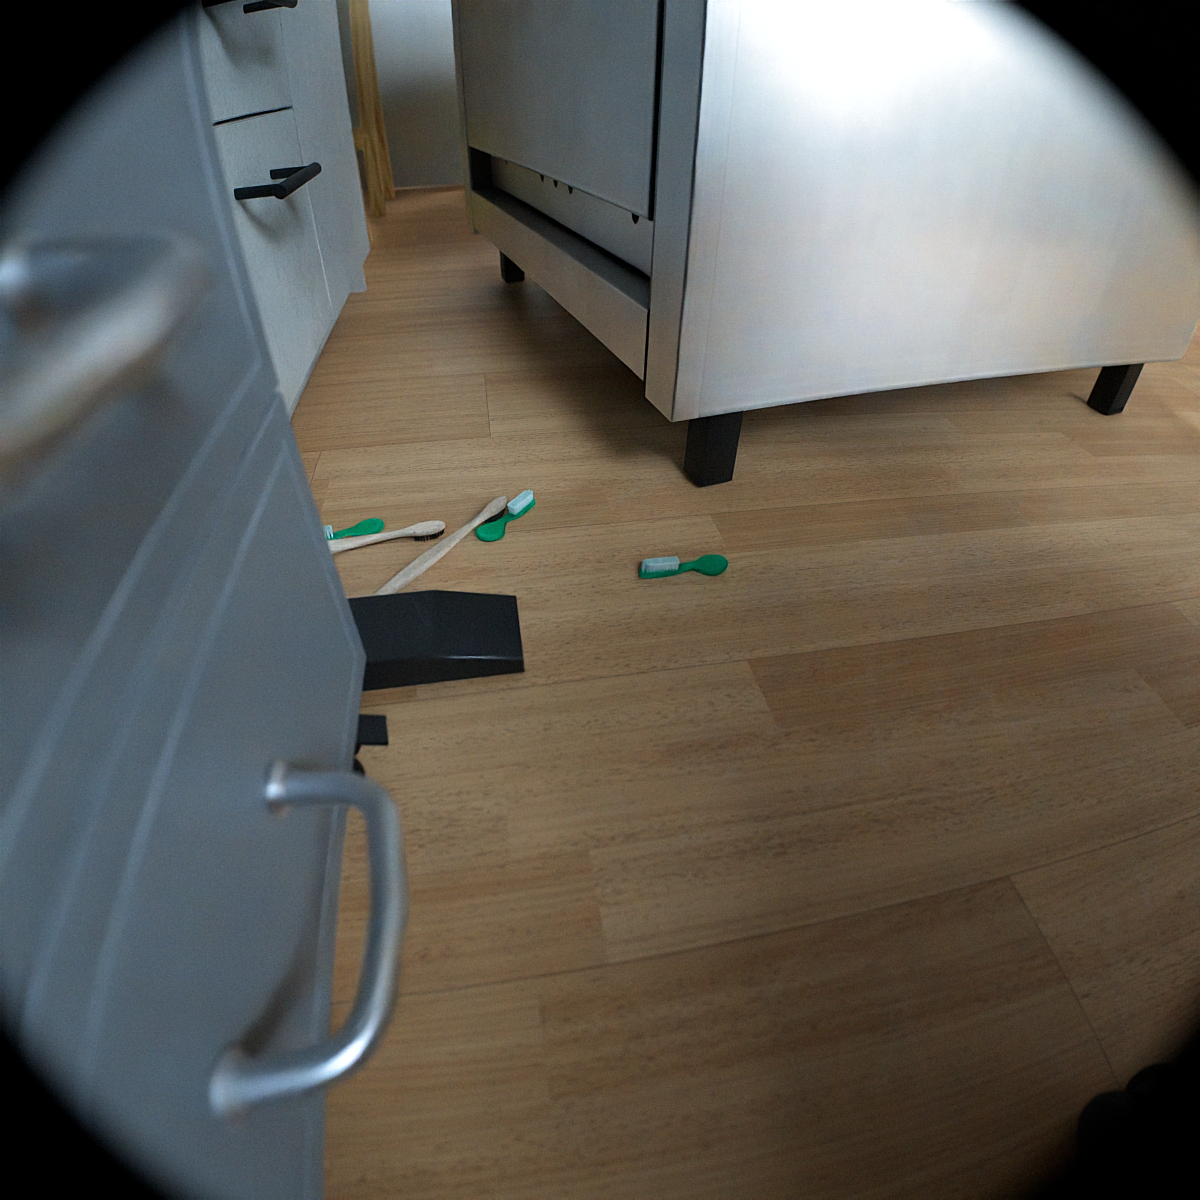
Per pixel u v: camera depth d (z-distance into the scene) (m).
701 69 0.383
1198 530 0.627
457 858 0.358
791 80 0.404
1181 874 0.342
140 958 0.125
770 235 0.476
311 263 0.721
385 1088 0.270
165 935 0.136
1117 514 0.642
